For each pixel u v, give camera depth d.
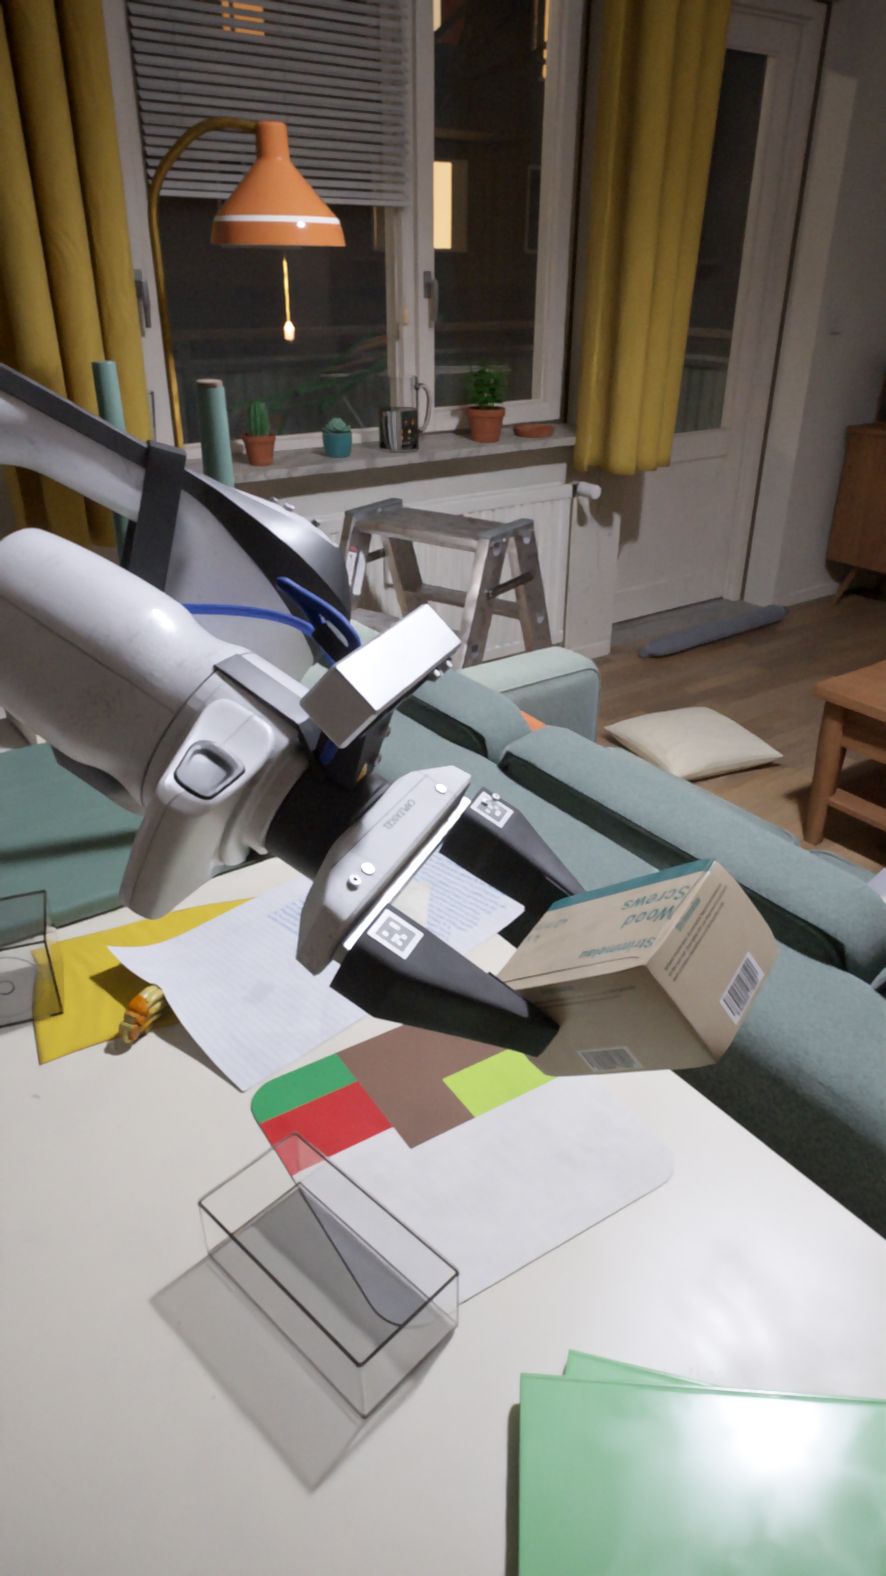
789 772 2.961
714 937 0.390
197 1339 0.597
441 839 0.481
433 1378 0.577
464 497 3.123
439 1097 0.767
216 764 0.407
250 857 0.477
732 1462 0.521
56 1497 0.522
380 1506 0.519
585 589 3.656
